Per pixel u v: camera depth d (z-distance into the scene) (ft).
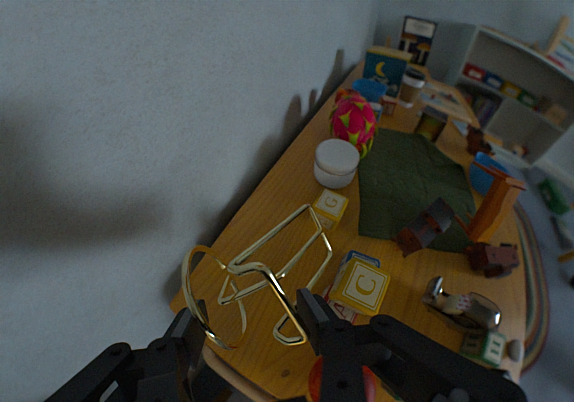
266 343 0.526
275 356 0.494
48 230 0.253
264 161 1.152
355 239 0.726
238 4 0.463
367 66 1.418
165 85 0.426
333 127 1.022
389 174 0.896
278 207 0.877
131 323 0.570
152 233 0.585
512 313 0.325
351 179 0.849
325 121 1.279
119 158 0.395
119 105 0.339
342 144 0.826
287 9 0.674
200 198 0.765
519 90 1.573
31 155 0.188
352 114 0.874
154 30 0.312
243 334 0.321
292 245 0.752
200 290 0.670
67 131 0.248
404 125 1.177
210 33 0.452
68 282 0.312
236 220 0.861
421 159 0.944
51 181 0.244
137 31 0.279
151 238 0.587
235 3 0.451
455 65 2.517
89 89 0.256
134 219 0.500
